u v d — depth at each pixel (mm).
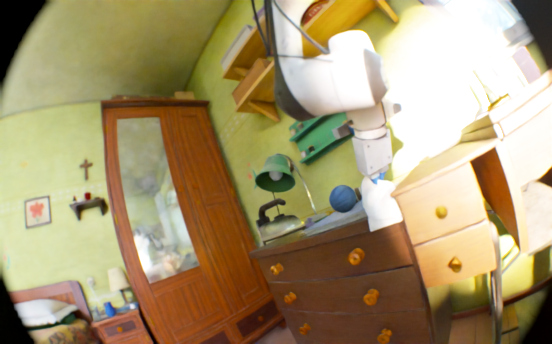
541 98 84
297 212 1106
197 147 1368
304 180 948
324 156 931
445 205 230
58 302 576
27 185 746
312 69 250
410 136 638
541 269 221
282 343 1002
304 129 919
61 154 1063
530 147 119
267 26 265
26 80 579
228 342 909
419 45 523
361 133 361
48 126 992
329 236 478
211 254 1117
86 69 1051
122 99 1053
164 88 1863
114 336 671
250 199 1399
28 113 808
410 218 274
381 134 347
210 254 1113
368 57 210
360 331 449
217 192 1331
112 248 1165
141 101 1163
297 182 1074
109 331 666
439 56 482
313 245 519
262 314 1125
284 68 277
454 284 538
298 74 263
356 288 451
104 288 988
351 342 474
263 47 981
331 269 502
